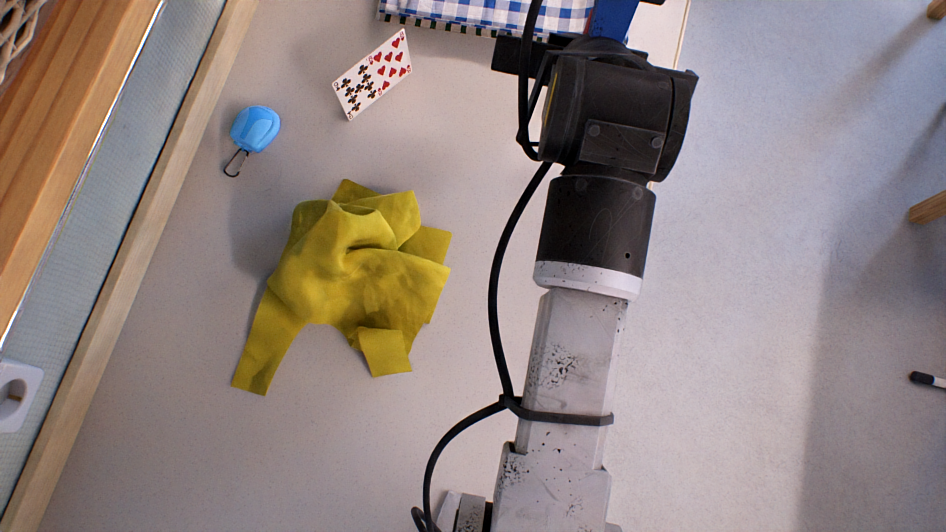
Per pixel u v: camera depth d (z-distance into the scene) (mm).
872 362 1667
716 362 1668
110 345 773
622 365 1667
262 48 896
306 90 878
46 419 712
